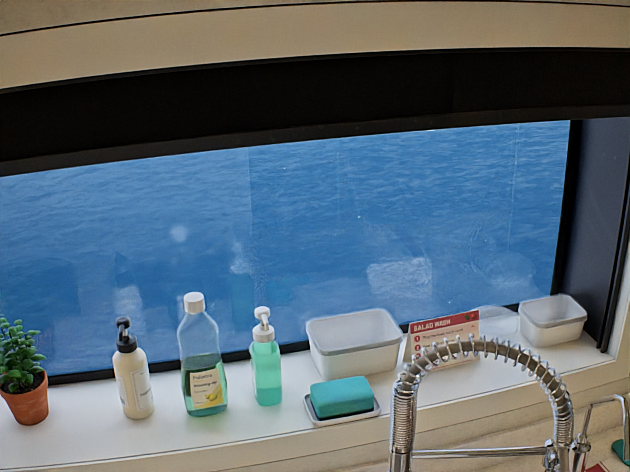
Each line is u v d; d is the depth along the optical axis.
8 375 1.115
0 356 1.116
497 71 1.075
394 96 1.048
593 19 1.033
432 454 1.051
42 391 1.178
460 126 1.092
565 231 1.486
